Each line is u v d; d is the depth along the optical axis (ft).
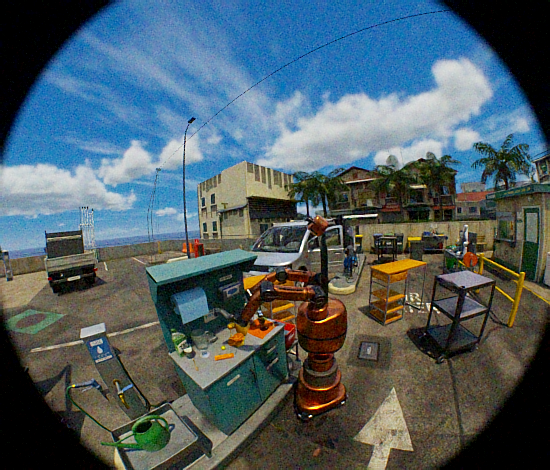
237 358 3.518
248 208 46.388
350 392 4.482
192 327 4.118
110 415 2.520
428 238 22.619
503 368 2.114
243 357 3.559
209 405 2.696
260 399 3.912
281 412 4.052
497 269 9.753
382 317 8.679
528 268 5.871
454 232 19.857
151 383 4.695
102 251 34.473
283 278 4.256
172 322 3.670
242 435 2.900
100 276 20.307
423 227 23.004
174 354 3.451
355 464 1.856
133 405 2.169
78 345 5.283
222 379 2.977
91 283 16.507
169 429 2.204
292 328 6.138
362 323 8.862
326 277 3.905
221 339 4.286
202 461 1.920
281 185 59.210
